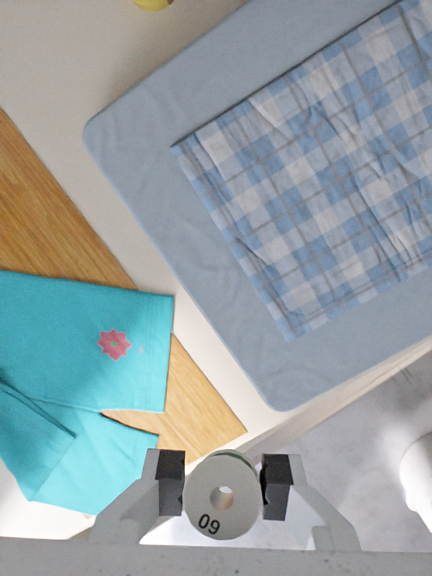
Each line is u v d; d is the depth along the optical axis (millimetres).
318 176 371
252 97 356
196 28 367
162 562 111
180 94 359
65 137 397
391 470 709
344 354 424
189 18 365
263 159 368
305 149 365
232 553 115
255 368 432
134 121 367
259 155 367
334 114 356
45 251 429
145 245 425
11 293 441
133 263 431
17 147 400
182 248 398
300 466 157
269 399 442
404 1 330
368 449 698
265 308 413
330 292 401
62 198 413
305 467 712
